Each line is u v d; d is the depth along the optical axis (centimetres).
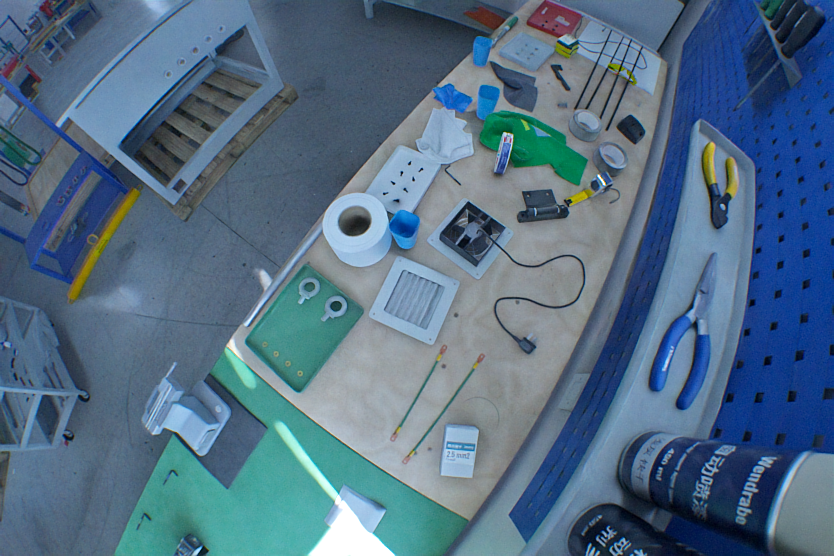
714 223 30.8
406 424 70.2
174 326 160.9
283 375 73.0
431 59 221.9
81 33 327.9
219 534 59.6
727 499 11.1
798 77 22.5
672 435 20.9
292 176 189.5
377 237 72.7
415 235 76.7
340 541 60.9
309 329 76.6
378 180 88.8
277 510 62.9
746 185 32.9
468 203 83.0
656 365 25.6
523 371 73.5
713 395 24.4
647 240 63.2
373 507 62.4
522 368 73.8
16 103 243.2
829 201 16.4
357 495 64.6
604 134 95.5
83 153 154.6
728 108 44.7
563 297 78.9
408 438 69.2
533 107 98.2
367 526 60.8
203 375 152.8
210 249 175.4
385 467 67.1
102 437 136.8
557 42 104.8
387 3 251.9
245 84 203.5
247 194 186.4
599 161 88.4
